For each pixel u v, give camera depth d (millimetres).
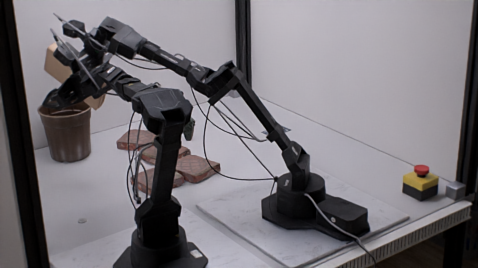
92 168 2334
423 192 2092
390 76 2285
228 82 1908
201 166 2267
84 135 2363
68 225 2028
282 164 2329
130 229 1981
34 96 2410
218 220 2019
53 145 2356
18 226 1331
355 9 2331
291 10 2573
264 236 1934
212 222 2025
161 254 1743
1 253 1463
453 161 2174
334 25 2423
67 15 2390
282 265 1830
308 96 2617
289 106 2716
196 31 2693
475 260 3242
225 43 2783
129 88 1693
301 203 1976
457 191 2089
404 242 1963
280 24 2639
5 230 1401
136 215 1741
